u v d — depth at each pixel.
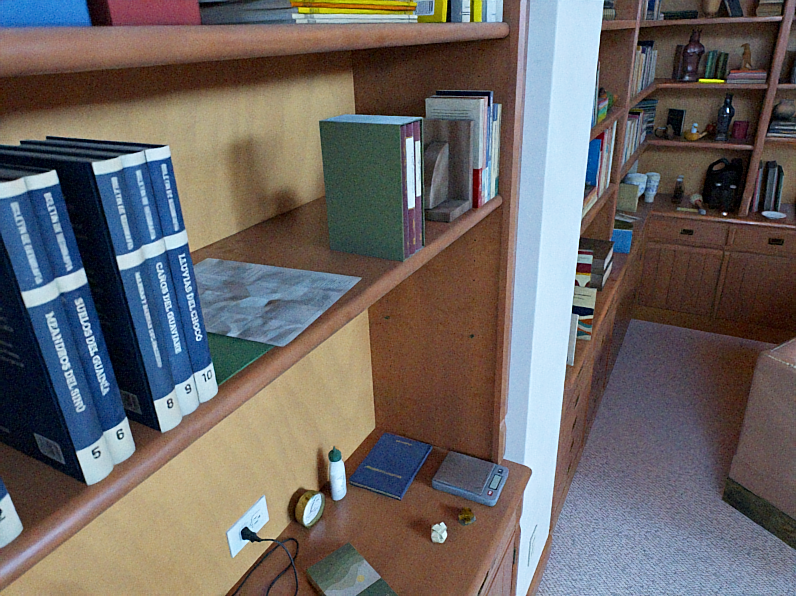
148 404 0.512
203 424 0.546
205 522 1.112
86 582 0.892
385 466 1.523
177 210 0.492
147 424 0.527
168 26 0.447
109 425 0.469
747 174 3.431
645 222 3.373
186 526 1.067
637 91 2.901
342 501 1.436
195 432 0.538
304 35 0.577
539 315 1.380
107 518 0.907
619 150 2.507
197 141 0.935
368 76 1.271
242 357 0.633
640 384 3.195
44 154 0.473
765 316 3.506
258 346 0.654
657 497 2.431
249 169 1.051
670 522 2.307
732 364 3.348
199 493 1.083
